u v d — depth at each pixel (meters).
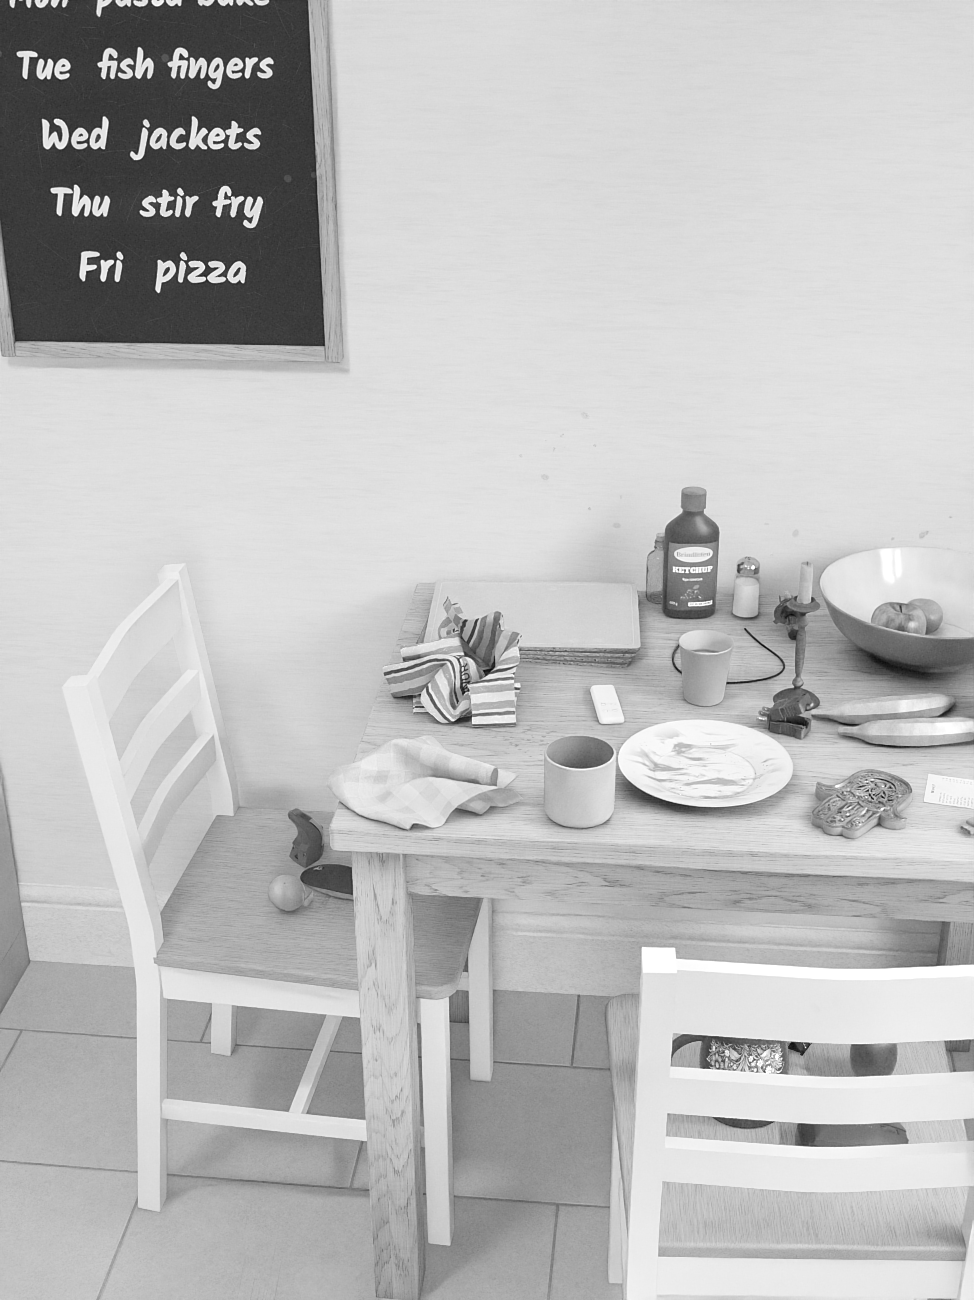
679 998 1.549
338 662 2.634
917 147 2.205
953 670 2.211
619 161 2.256
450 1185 2.298
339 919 2.261
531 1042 2.733
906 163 2.215
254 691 2.673
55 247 2.375
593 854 1.887
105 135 2.297
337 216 2.330
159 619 2.294
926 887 1.905
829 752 2.053
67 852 2.850
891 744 2.054
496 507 2.492
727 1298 2.011
